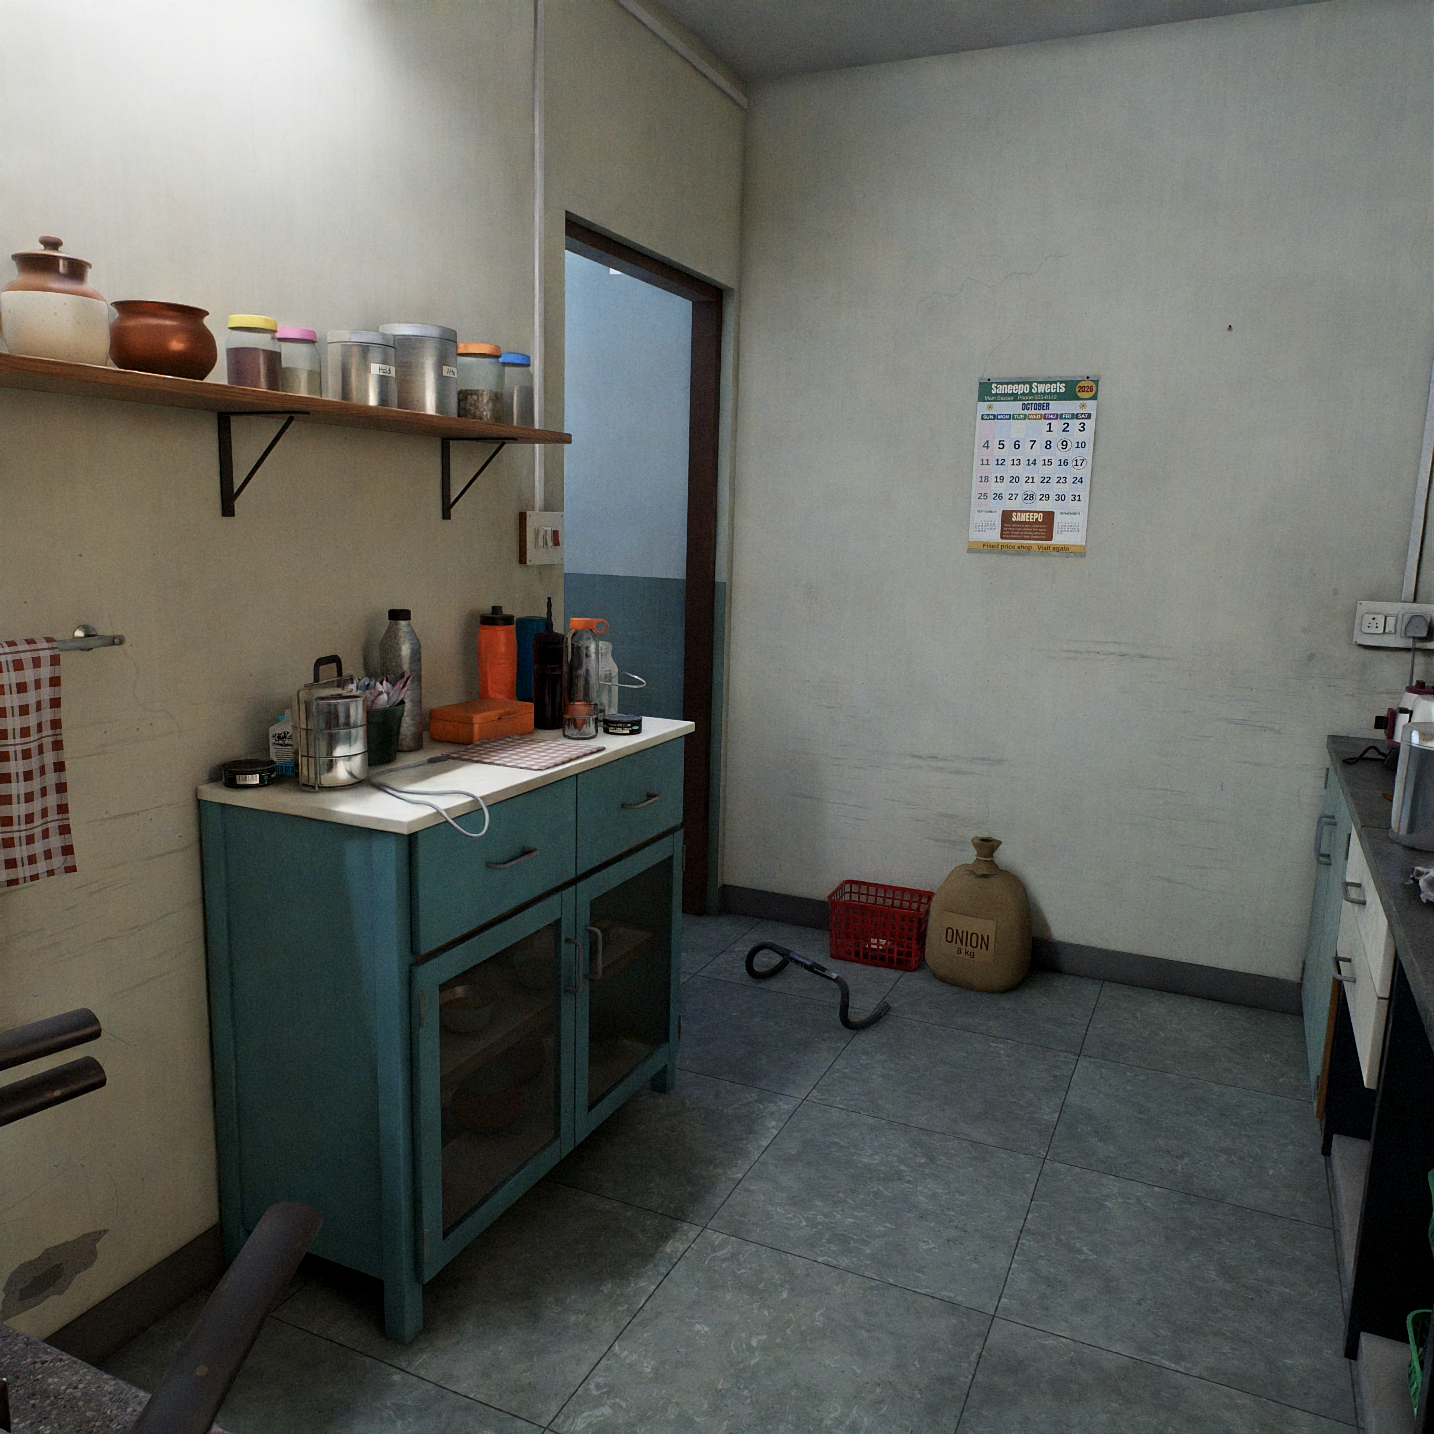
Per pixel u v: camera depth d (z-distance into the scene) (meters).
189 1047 1.957
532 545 2.702
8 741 1.531
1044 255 3.285
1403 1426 1.710
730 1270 2.114
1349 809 2.416
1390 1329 1.896
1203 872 3.354
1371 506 3.043
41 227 1.585
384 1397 1.790
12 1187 1.686
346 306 2.120
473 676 2.585
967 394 3.431
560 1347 1.908
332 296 2.087
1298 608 3.150
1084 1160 2.514
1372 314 2.978
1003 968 3.365
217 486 1.896
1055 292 3.288
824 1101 2.737
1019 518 3.417
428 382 2.110
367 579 2.242
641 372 3.863
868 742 3.723
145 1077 1.881
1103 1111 2.727
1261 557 3.169
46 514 1.632
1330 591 3.112
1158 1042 3.101
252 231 1.910
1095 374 3.276
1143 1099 2.789
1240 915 3.329
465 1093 2.308
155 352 1.593
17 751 1.540
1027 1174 2.454
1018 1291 2.079
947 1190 2.387
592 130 2.807
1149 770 3.374
